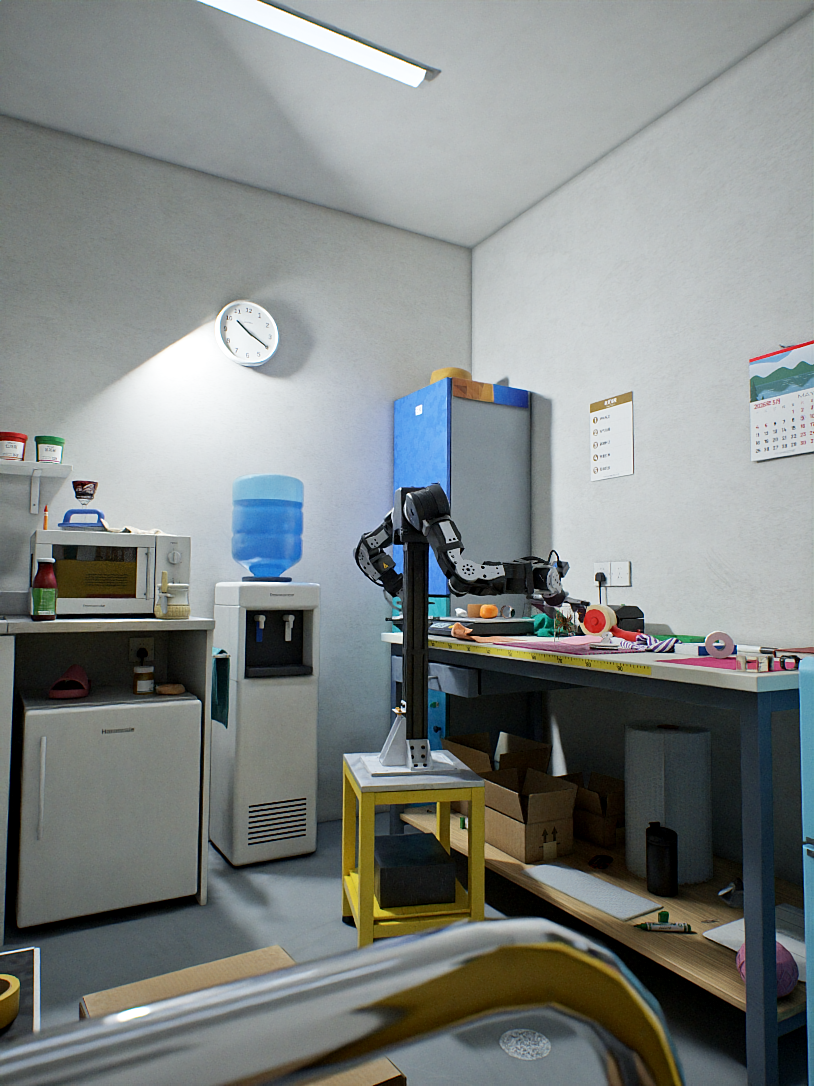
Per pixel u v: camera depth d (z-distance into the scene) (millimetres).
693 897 1899
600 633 2265
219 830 2642
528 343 3140
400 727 1989
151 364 2775
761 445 2155
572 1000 207
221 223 2935
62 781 2035
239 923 2101
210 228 2912
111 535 2310
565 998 206
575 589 2835
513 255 3255
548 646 2001
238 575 2902
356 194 3063
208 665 2262
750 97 2244
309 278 3114
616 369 2689
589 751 2738
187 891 2185
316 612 2681
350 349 3194
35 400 2574
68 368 2632
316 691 2664
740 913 1806
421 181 2962
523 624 2553
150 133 2664
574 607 1903
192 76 2366
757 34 2169
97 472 2663
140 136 2682
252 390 2966
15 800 2324
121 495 2700
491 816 2277
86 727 2071
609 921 1757
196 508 2833
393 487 3267
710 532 2312
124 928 2064
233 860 2495
